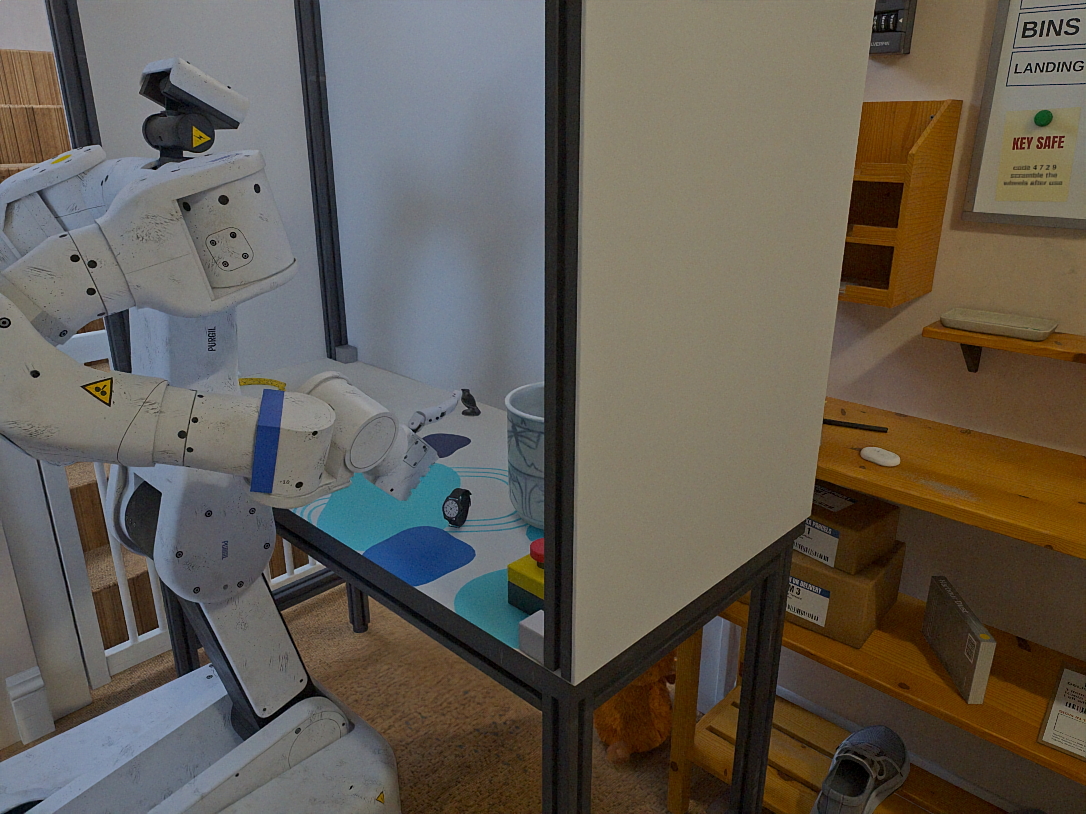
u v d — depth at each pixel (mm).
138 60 1522
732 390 917
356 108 1712
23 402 676
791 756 1548
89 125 1455
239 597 1161
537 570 933
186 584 1038
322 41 1737
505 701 1943
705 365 861
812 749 1566
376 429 851
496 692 1974
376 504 1214
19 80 3000
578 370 709
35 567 1769
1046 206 1177
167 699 1396
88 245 745
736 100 786
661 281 765
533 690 901
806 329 1022
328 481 839
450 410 1035
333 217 1856
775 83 831
